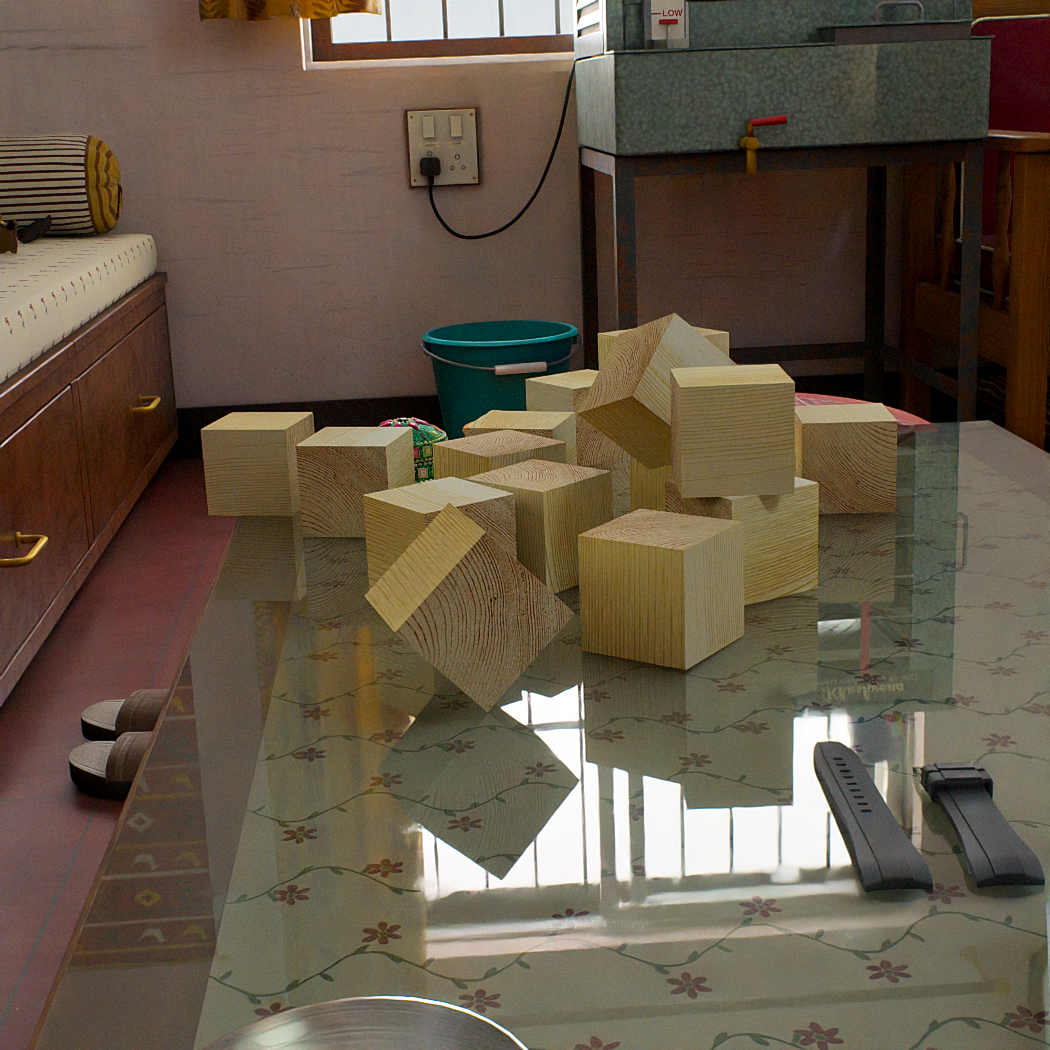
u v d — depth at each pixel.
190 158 3.091
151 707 1.775
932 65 2.522
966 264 2.628
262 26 3.042
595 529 0.686
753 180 3.176
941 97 2.535
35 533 1.971
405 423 1.009
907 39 2.511
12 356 1.918
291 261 3.152
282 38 3.050
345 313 3.183
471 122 3.097
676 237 3.193
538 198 3.156
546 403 1.037
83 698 1.935
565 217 3.168
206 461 0.935
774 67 2.506
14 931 1.393
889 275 3.241
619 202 2.564
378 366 3.214
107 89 3.050
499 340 3.127
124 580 2.410
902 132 2.544
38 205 2.853
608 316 3.221
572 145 3.136
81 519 2.236
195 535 2.645
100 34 3.026
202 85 3.061
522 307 3.205
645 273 3.206
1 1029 1.246
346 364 3.208
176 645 2.111
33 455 1.983
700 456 0.728
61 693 1.954
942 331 3.001
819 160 2.574
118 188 2.931
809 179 3.184
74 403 2.233
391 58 3.189
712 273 3.215
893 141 2.547
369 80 3.080
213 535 2.641
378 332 3.197
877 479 0.887
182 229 3.122
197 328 3.170
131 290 2.809
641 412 0.790
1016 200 2.569
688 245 3.198
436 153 3.106
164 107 3.065
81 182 2.850
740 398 0.722
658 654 0.669
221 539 2.614
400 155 3.117
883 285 3.167
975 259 2.627
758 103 2.518
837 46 2.505
